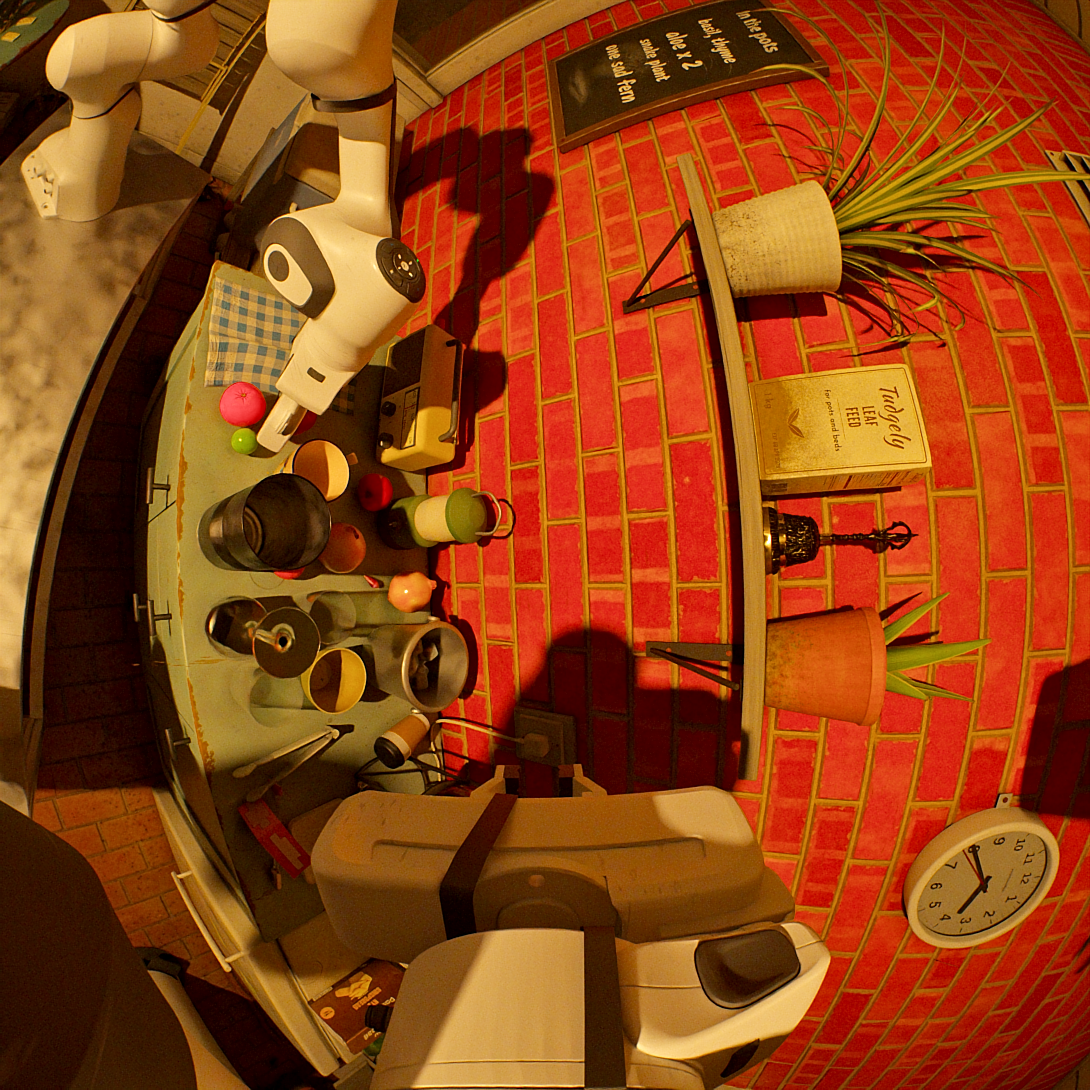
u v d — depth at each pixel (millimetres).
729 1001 60
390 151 309
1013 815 268
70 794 602
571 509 643
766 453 394
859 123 349
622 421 595
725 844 139
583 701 632
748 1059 56
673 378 552
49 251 286
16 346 283
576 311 633
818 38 331
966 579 354
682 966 74
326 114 604
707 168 498
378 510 703
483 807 176
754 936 80
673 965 74
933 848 329
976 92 203
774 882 124
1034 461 297
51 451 360
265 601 516
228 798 425
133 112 217
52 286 310
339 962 509
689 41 452
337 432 630
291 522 467
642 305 566
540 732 649
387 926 114
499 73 736
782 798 466
